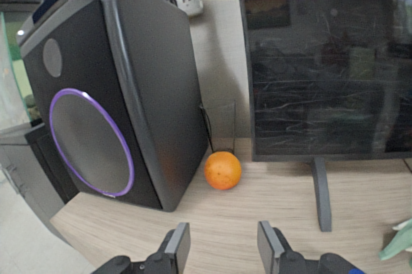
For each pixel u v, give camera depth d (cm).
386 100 18.6
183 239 9.4
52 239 78.2
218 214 28.3
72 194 38.6
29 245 71.8
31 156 30.8
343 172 30.8
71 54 18.2
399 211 18.3
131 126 20.8
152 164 23.3
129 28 17.0
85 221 29.5
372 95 19.2
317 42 18.9
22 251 66.7
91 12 14.9
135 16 17.8
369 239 16.9
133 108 19.8
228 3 39.9
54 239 78.3
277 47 20.9
